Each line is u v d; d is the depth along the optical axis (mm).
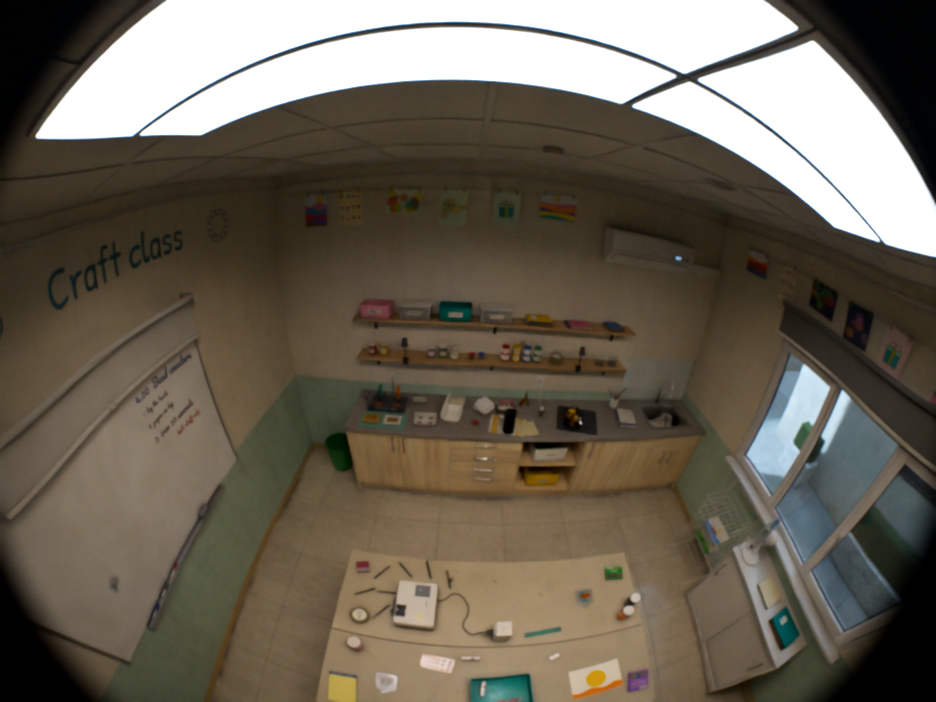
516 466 2876
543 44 349
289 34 249
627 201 2341
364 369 3141
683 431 2681
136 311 1101
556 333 2905
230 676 964
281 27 219
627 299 2726
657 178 1616
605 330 2688
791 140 268
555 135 1115
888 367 491
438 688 994
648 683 813
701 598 1590
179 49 144
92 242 657
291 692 1069
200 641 977
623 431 2732
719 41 144
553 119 880
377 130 1142
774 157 411
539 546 2612
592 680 953
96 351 796
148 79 162
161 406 1324
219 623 1296
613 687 868
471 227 2531
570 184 2312
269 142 1007
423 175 2351
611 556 1757
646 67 327
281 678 1161
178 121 400
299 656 1418
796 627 548
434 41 368
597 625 1304
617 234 2295
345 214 2479
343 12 229
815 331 1206
